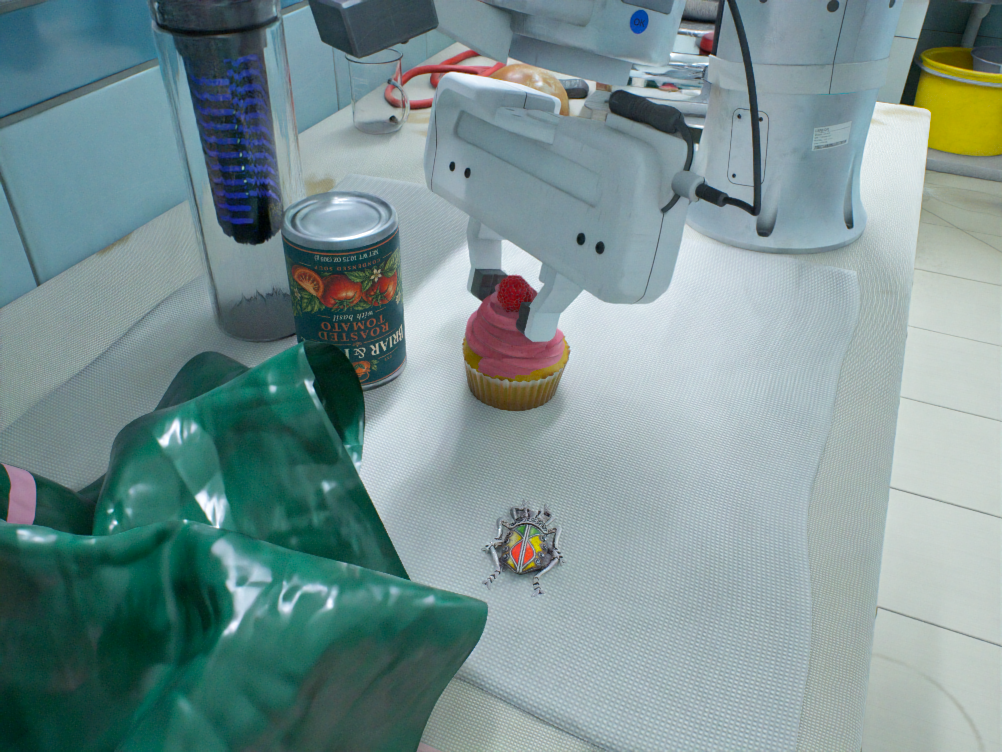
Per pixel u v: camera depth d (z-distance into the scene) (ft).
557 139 1.413
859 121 2.112
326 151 2.709
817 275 2.126
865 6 1.922
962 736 4.005
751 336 1.905
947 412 5.934
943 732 4.019
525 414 1.675
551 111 1.606
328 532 1.302
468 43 1.331
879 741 3.978
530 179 1.480
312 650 0.987
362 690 1.034
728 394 1.736
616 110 1.358
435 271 2.112
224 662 0.939
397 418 1.659
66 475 1.519
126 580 1.045
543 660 1.232
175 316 1.933
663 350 1.857
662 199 1.286
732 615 1.300
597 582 1.346
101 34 2.053
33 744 1.060
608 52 1.321
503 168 1.545
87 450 1.572
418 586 1.078
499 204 1.559
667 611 1.304
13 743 1.059
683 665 1.229
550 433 1.631
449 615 1.066
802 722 1.164
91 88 2.074
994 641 4.431
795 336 1.908
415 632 1.045
